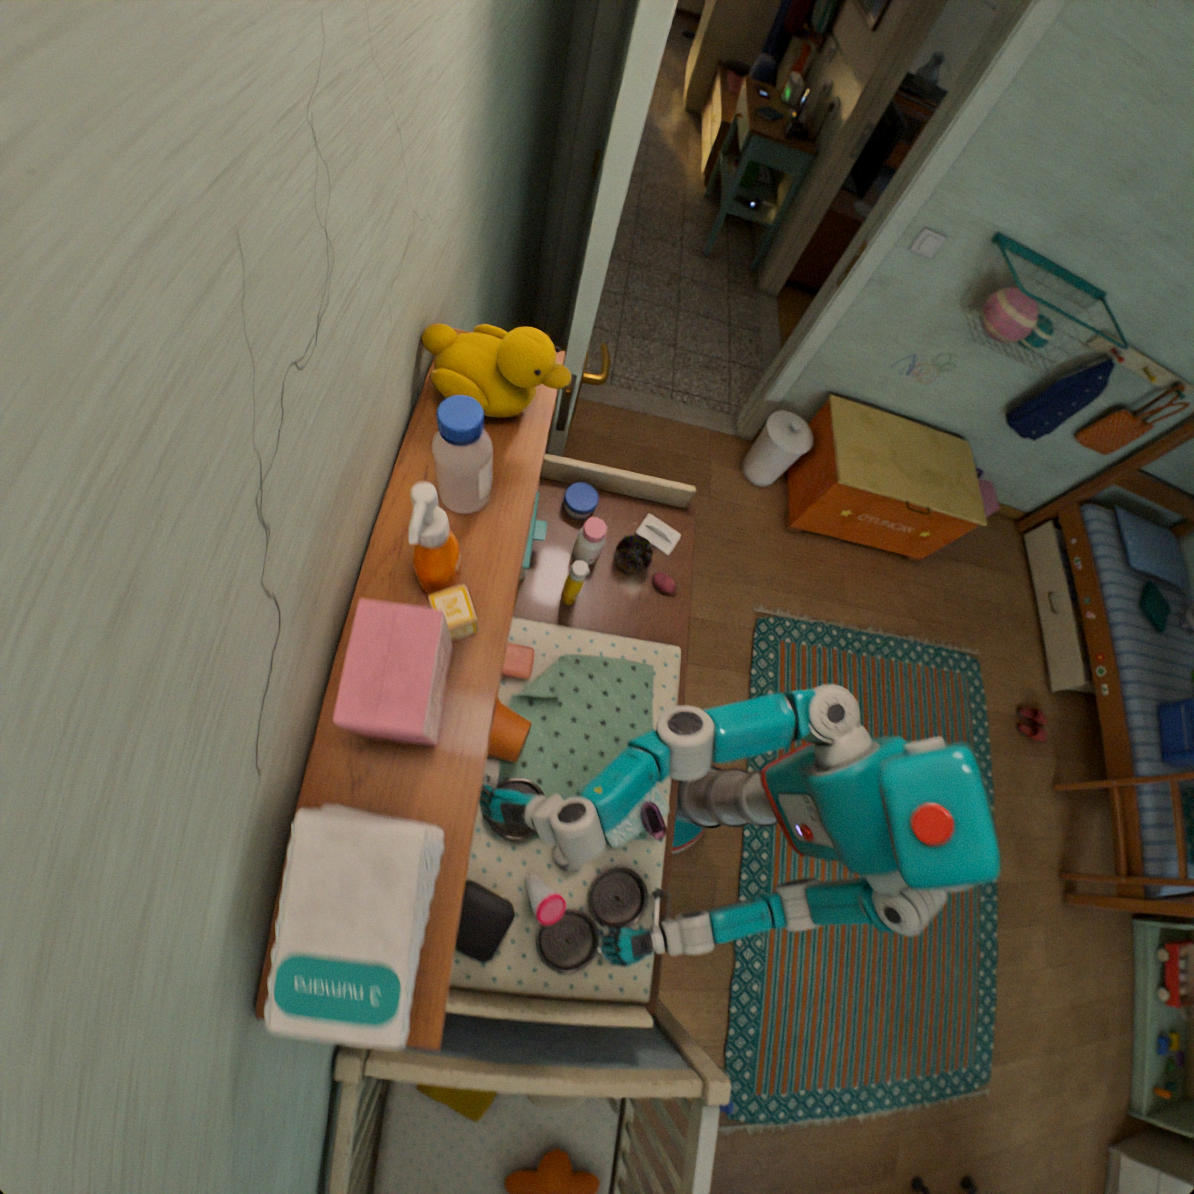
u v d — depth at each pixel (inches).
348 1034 12.95
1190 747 66.81
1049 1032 68.53
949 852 19.34
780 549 90.53
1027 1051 66.89
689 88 139.26
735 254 119.27
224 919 13.04
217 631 11.46
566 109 49.59
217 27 6.22
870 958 68.65
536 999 32.22
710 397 99.92
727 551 88.23
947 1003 67.82
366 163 13.17
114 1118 7.69
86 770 7.52
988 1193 57.43
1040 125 41.21
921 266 60.08
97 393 6.60
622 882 35.69
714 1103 29.25
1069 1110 63.84
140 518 8.20
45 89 4.09
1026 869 78.30
